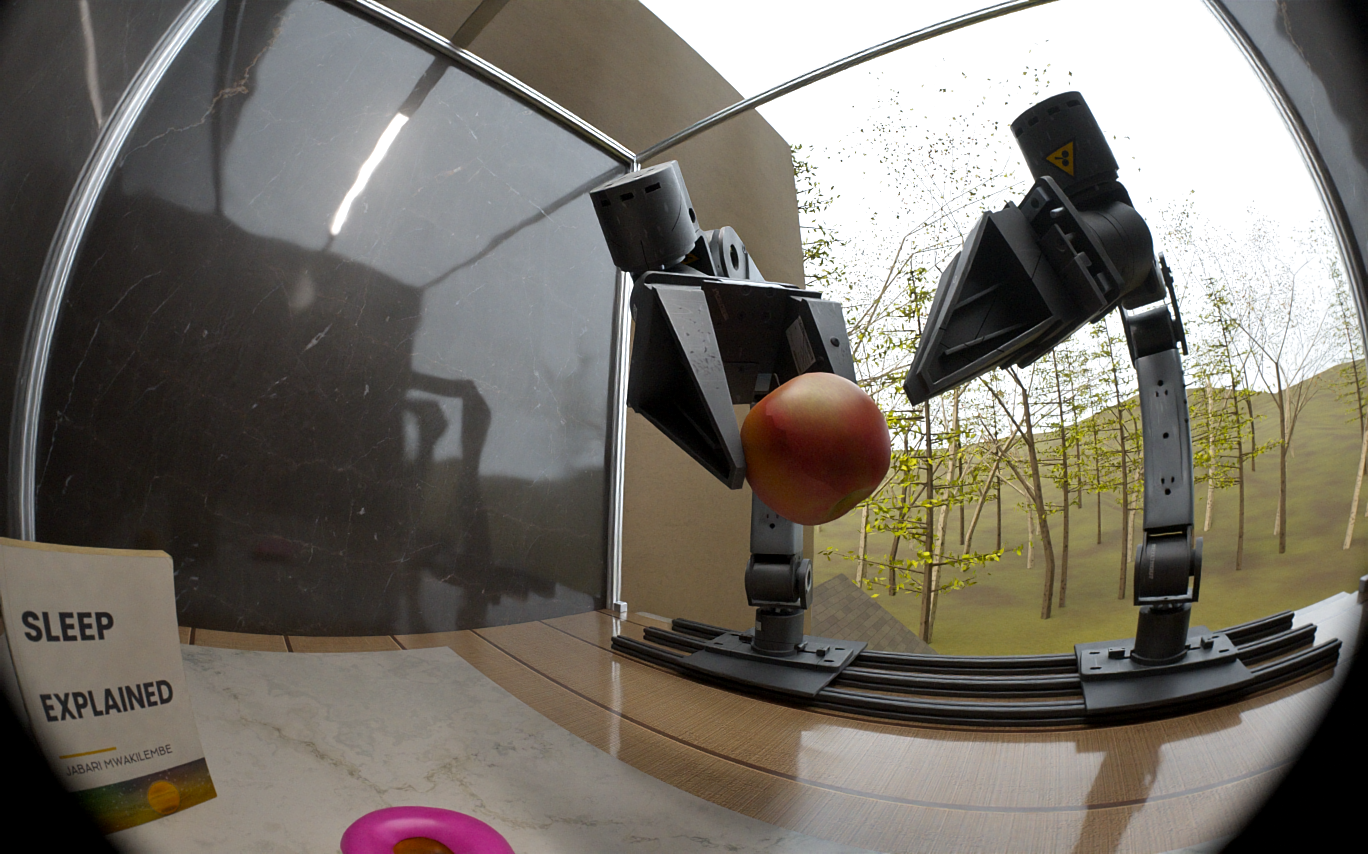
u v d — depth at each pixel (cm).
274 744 19.5
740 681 45.8
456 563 63.3
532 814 21.6
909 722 33.6
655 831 21.0
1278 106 22.0
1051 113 22.8
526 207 86.2
